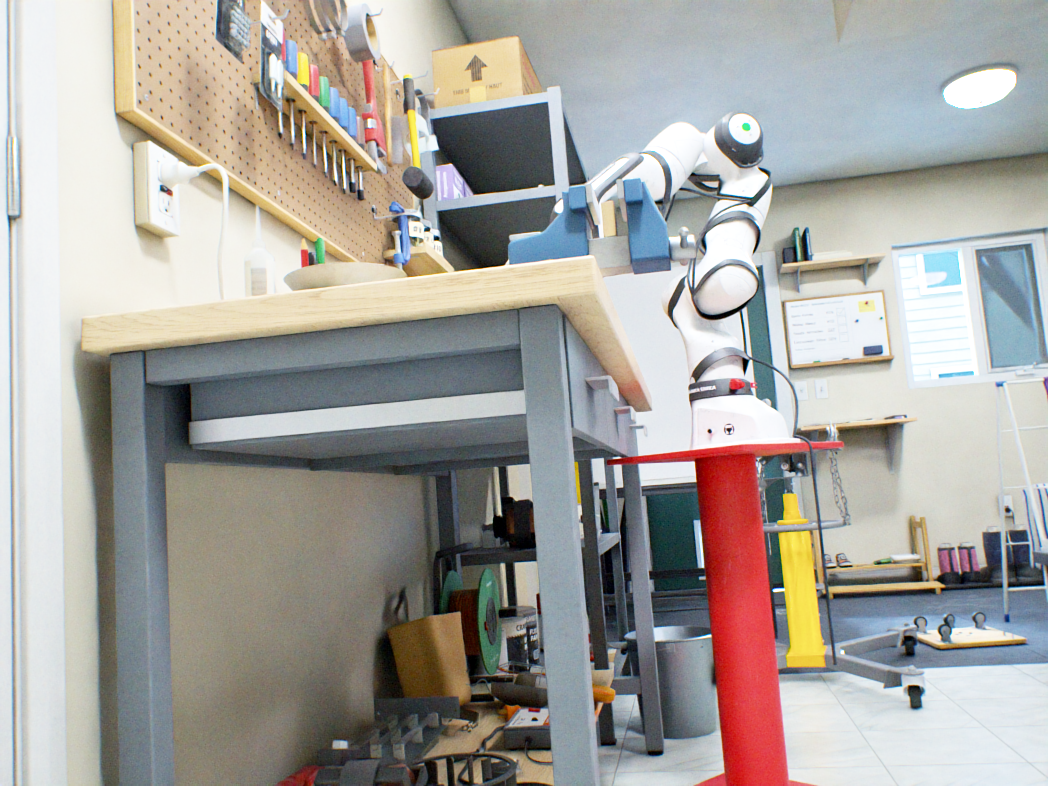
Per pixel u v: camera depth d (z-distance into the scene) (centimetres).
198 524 131.4
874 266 559.1
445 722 185.4
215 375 107.0
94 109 116.3
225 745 133.0
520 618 257.9
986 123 494.7
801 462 301.3
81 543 105.9
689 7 352.4
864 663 271.9
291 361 105.4
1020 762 201.8
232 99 148.9
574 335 112.1
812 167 543.5
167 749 105.9
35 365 99.4
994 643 333.1
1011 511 528.9
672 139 190.6
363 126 199.6
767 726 173.4
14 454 96.8
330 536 178.7
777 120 469.0
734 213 188.5
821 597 508.3
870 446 548.7
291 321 102.5
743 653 174.9
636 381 175.9
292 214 168.6
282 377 113.1
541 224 294.8
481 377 108.7
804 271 566.2
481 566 301.5
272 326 102.8
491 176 326.8
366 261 207.4
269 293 108.8
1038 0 367.2
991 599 451.6
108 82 119.8
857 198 565.1
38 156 102.9
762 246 572.3
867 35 326.1
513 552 250.5
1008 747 213.0
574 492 99.9
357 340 104.3
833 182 568.7
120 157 120.9
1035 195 547.0
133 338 105.7
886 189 562.6
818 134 492.2
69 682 101.7
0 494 94.5
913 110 469.3
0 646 92.5
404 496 227.3
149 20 126.2
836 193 567.7
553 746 95.4
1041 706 246.6
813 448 178.2
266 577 150.5
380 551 206.2
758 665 174.6
